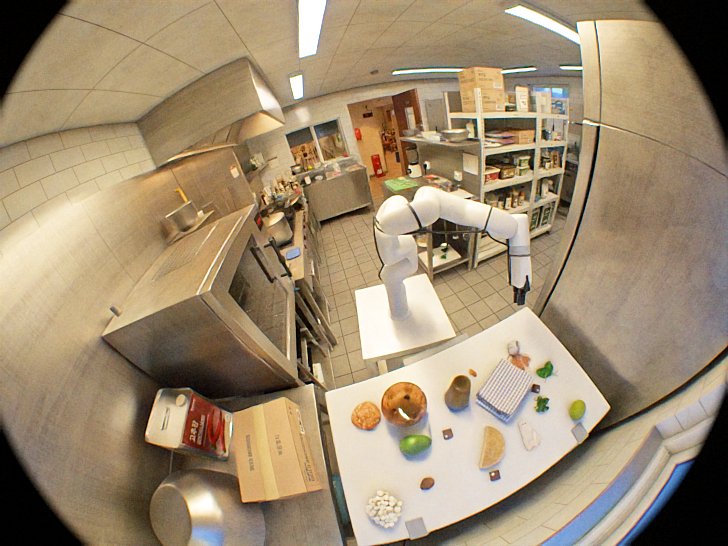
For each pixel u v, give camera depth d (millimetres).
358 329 1985
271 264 1027
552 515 172
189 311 487
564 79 1730
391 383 722
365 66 1783
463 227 2101
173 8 201
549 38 661
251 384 760
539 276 1812
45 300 232
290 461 464
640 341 275
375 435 583
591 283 481
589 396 395
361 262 2797
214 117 955
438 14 674
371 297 1195
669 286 179
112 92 360
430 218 572
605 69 164
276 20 544
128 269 688
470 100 1280
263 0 372
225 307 522
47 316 229
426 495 387
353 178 3500
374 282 2440
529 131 1382
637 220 264
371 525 341
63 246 338
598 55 155
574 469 311
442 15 683
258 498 366
